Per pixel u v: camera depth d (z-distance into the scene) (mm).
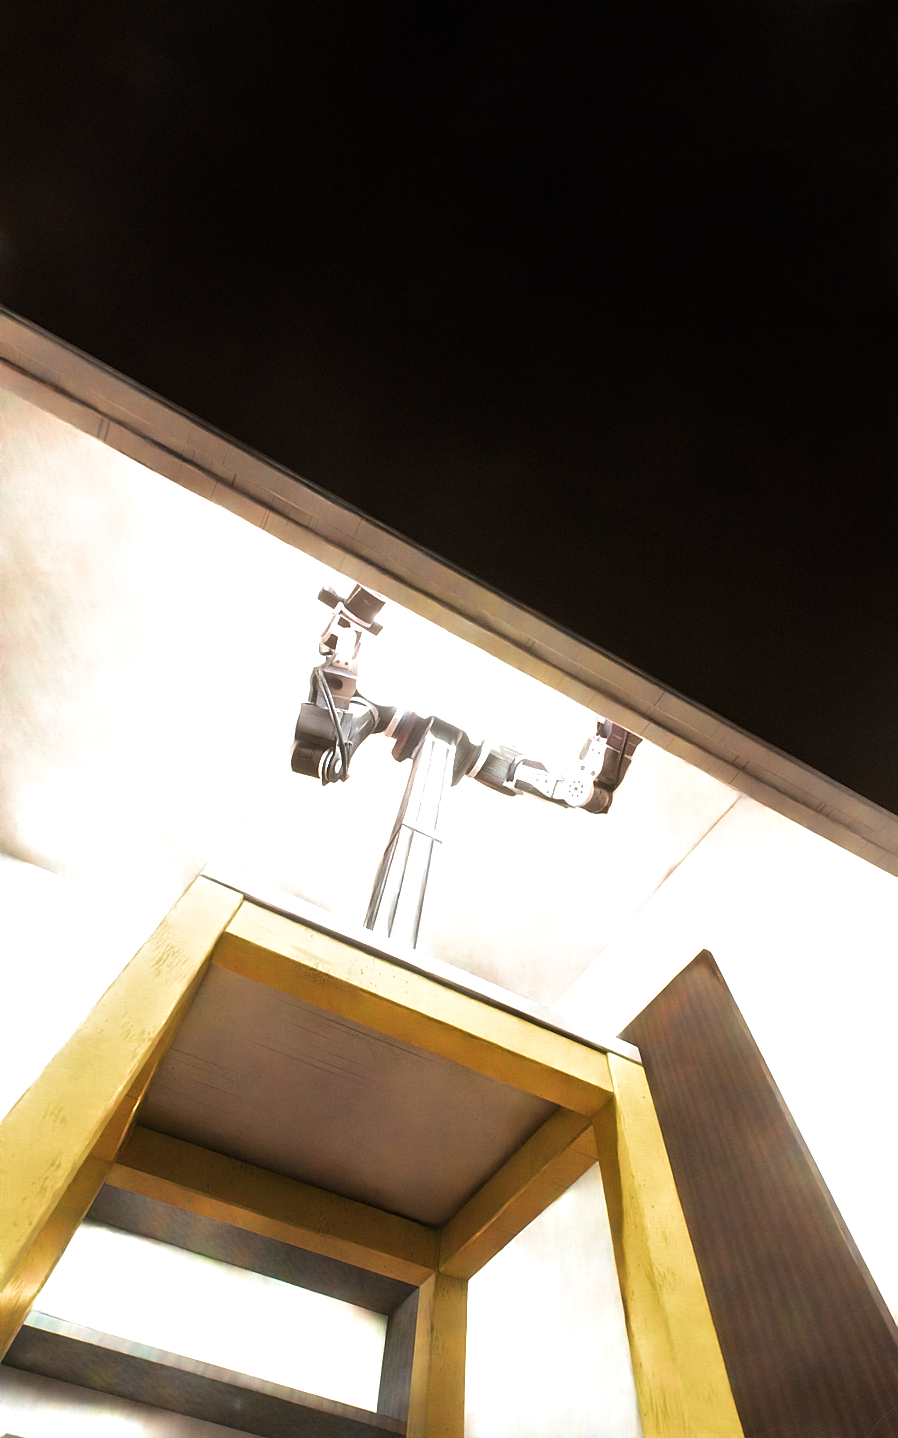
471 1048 356
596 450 439
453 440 440
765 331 405
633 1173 325
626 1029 2599
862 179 370
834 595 476
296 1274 2153
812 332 404
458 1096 424
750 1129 1821
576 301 402
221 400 435
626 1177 328
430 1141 447
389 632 2486
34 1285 352
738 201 377
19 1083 2271
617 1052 401
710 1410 243
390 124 368
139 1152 434
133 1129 445
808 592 475
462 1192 473
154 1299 1969
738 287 395
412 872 636
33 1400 1674
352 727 936
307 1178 473
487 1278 2547
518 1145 445
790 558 465
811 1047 1816
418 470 450
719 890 2555
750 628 489
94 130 375
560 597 485
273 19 351
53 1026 2496
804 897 2122
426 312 408
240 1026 403
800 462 437
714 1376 255
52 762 2817
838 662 498
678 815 2800
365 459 448
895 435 427
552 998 3328
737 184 373
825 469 438
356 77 360
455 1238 464
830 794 496
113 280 407
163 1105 442
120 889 3124
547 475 447
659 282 396
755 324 403
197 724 2702
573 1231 2345
